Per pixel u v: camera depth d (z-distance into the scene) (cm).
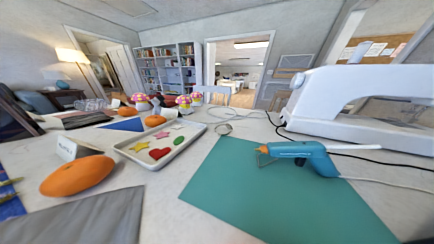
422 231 12.0
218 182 16.8
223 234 11.3
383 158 23.8
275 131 35.0
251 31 192.6
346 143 29.4
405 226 12.4
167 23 238.8
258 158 22.3
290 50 183.9
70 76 207.9
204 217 12.6
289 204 14.1
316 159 16.4
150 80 320.6
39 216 12.0
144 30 278.2
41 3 165.5
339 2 142.0
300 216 12.9
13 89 163.2
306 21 161.2
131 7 187.2
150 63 287.0
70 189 13.2
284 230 11.6
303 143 16.8
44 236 10.6
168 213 12.9
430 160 23.7
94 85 240.7
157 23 240.3
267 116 48.8
